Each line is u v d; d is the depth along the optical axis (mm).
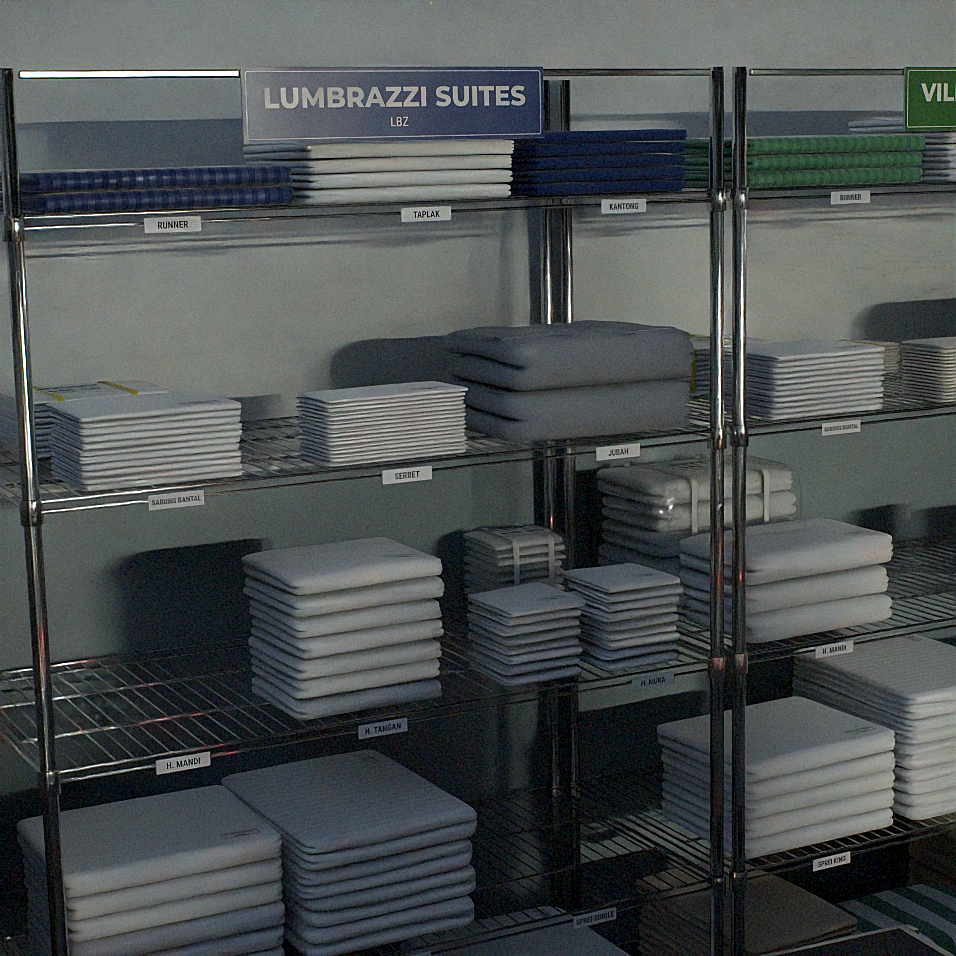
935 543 4276
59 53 3244
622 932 4063
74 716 3425
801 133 3983
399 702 3065
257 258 3463
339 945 3077
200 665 3525
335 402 2927
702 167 3340
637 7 3757
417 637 3062
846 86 4020
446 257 3641
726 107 3887
